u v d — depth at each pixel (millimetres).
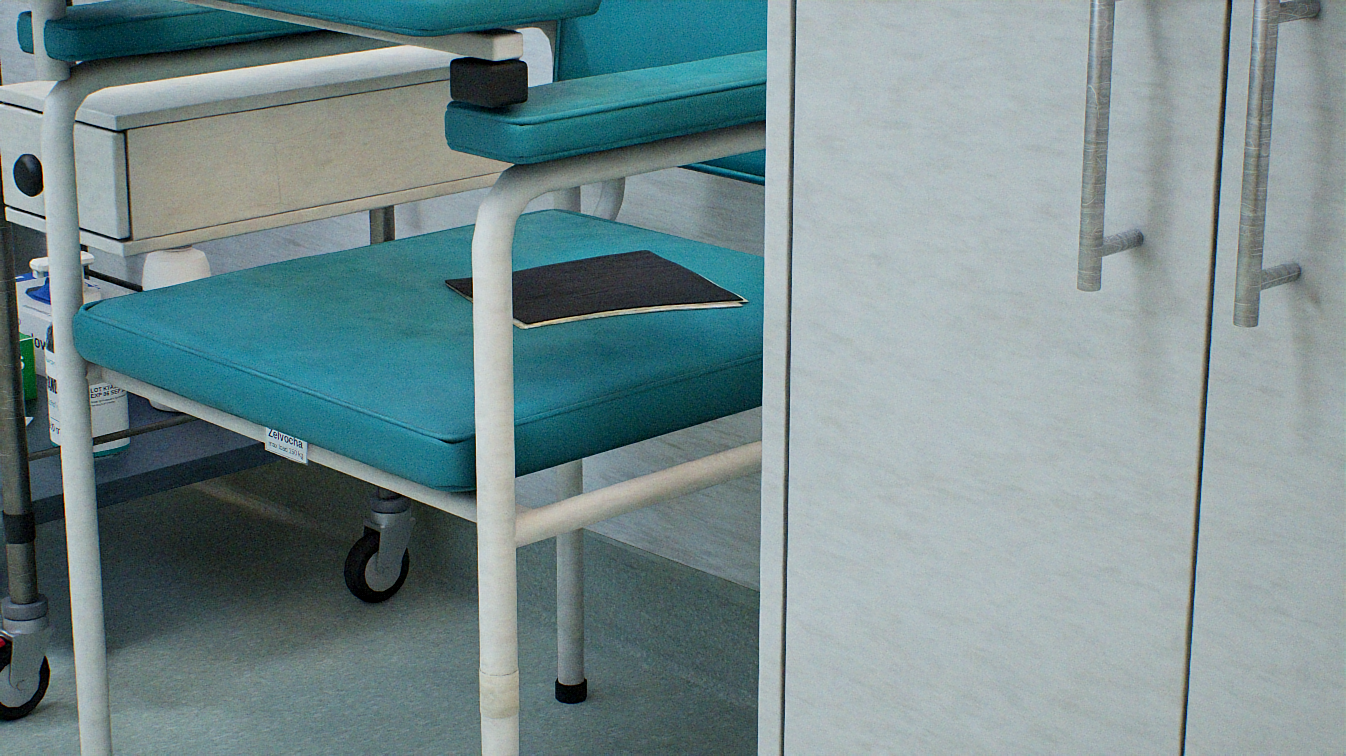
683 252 2106
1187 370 1335
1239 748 1359
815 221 1502
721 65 1743
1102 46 1281
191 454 2542
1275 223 1280
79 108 2052
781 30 1492
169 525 2938
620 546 2552
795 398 1542
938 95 1418
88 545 2050
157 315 1929
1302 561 1308
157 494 3040
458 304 1971
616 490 1739
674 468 1779
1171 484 1357
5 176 2150
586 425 1742
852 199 1478
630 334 1863
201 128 2074
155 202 2058
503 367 1636
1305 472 1296
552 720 2433
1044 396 1406
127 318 1939
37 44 1939
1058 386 1398
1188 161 1310
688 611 2502
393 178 2220
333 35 2115
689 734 2404
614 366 1801
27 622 2401
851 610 1543
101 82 1972
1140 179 1333
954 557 1476
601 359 1810
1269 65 1217
